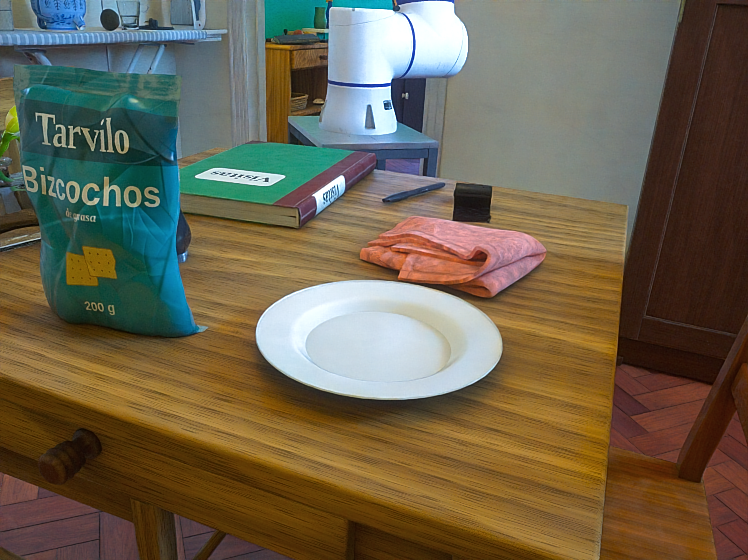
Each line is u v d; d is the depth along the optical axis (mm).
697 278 1757
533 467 375
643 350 1915
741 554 1271
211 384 441
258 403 423
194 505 452
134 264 470
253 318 536
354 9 1444
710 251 1719
